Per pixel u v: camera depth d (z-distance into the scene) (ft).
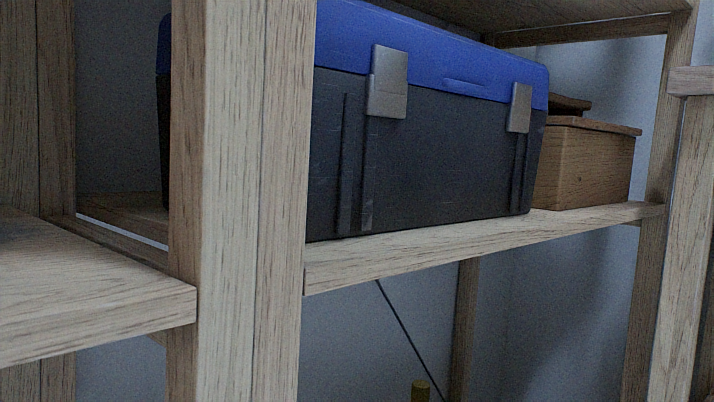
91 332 0.717
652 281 3.036
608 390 4.153
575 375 4.323
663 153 2.968
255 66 0.854
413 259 1.250
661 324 2.502
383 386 3.448
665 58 2.942
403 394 3.632
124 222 1.545
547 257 4.434
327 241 1.262
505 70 1.758
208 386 0.867
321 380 3.000
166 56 1.495
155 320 0.782
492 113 1.726
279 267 0.946
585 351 4.258
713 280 3.482
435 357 3.880
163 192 1.579
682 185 2.416
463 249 1.415
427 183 1.526
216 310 0.859
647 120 3.874
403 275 3.455
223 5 0.798
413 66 1.390
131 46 1.988
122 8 1.948
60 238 1.123
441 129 1.529
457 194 1.657
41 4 1.642
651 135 3.861
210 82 0.798
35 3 1.635
